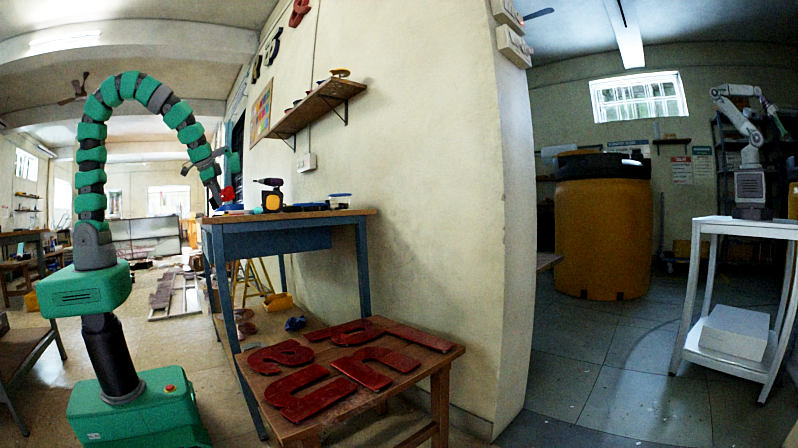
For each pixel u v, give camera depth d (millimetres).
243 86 2921
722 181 2176
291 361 617
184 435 514
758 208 587
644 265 1870
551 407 888
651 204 1878
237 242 944
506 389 784
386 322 919
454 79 772
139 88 486
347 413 462
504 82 715
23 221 1825
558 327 1609
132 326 1361
